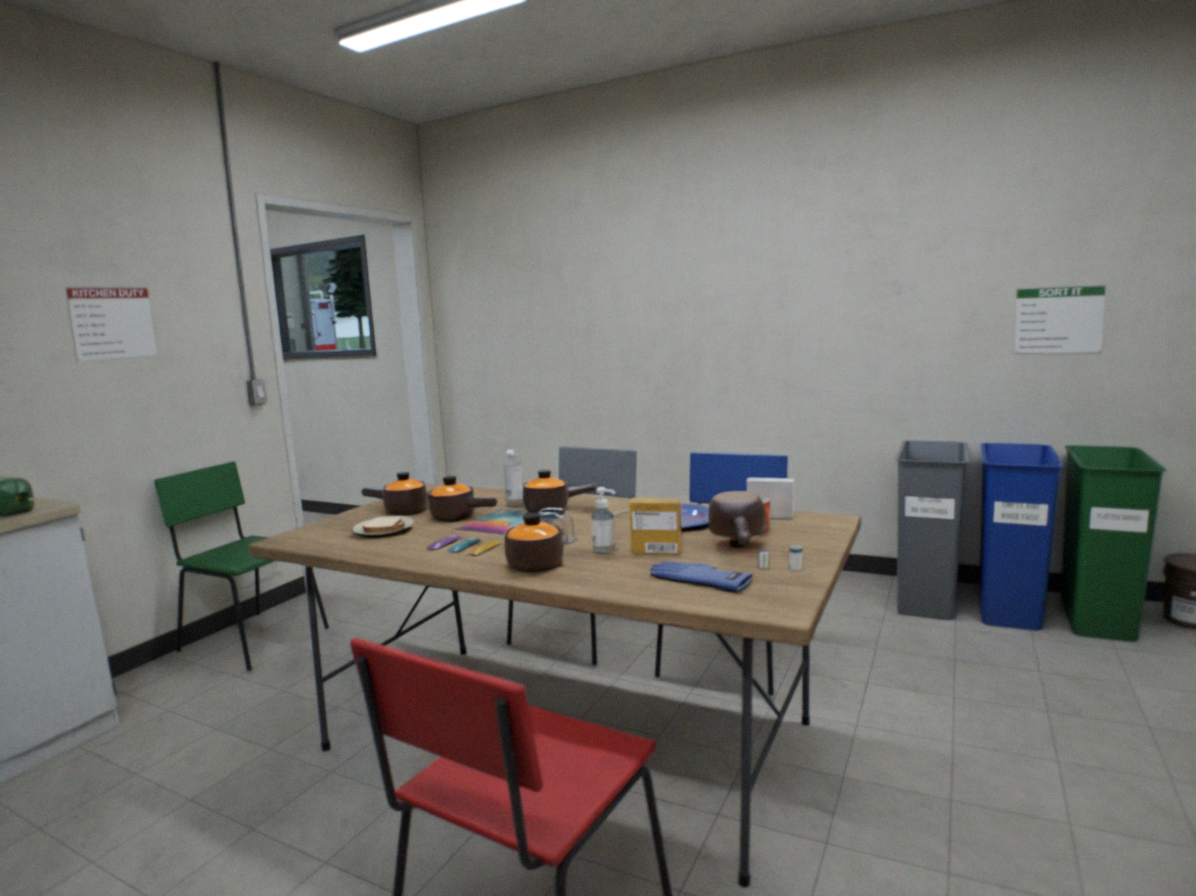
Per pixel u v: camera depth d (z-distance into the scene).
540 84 3.910
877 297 3.491
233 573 2.924
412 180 4.529
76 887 1.778
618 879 1.769
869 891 1.679
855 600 3.419
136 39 2.929
